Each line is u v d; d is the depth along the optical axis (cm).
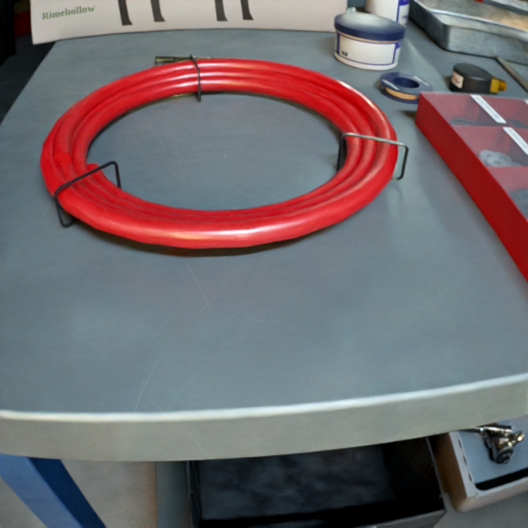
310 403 23.8
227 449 25.4
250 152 39.4
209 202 34.7
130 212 30.0
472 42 58.3
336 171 37.8
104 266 30.1
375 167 33.3
